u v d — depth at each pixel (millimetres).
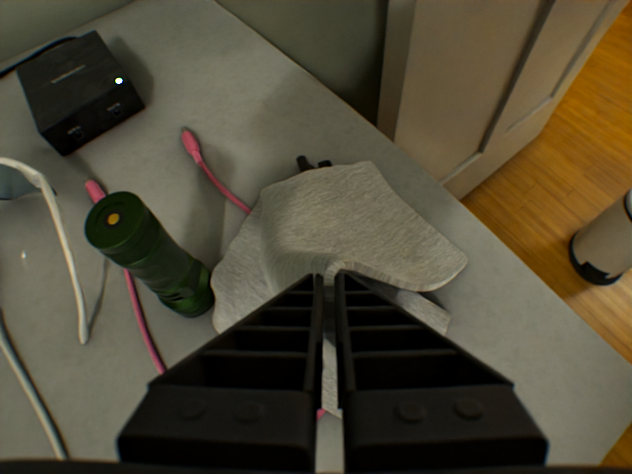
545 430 184
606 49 1478
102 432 197
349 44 770
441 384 73
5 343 222
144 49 379
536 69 732
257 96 325
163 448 50
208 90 335
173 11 416
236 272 224
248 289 222
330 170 253
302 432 52
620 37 1514
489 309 220
